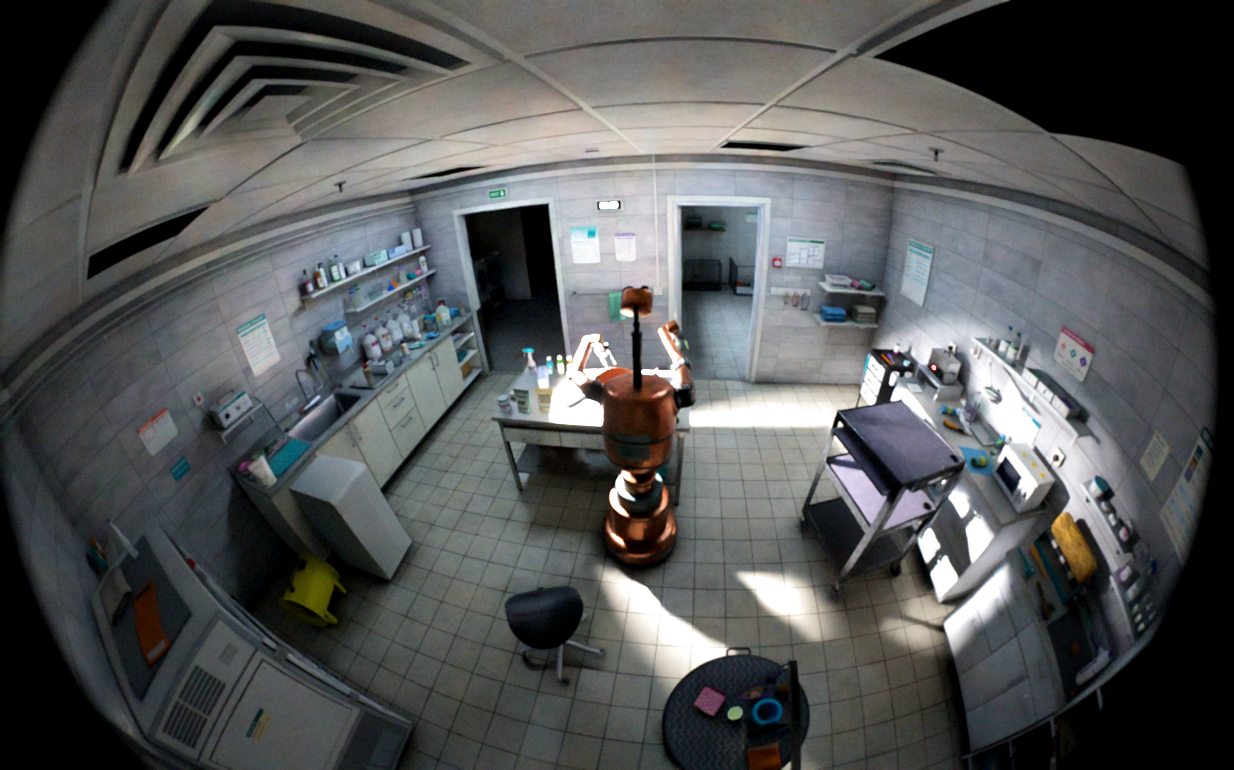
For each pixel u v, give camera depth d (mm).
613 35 450
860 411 1874
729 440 3341
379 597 1988
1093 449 680
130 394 963
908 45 278
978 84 283
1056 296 1014
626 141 2083
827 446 2018
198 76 141
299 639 1532
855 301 3492
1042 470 1010
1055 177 530
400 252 3565
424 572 2222
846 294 3482
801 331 3794
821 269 3425
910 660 1229
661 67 628
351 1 189
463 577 2209
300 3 149
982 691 669
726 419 3630
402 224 3754
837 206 3079
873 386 2889
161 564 533
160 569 506
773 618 1782
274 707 533
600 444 2514
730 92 815
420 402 3465
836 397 3755
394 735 1032
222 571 1477
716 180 3237
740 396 3971
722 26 396
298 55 250
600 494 2891
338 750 686
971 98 366
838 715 1117
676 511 2669
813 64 497
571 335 4347
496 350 5521
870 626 1539
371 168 1434
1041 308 1159
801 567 2062
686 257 7776
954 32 184
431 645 1724
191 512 1345
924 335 2583
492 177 3585
